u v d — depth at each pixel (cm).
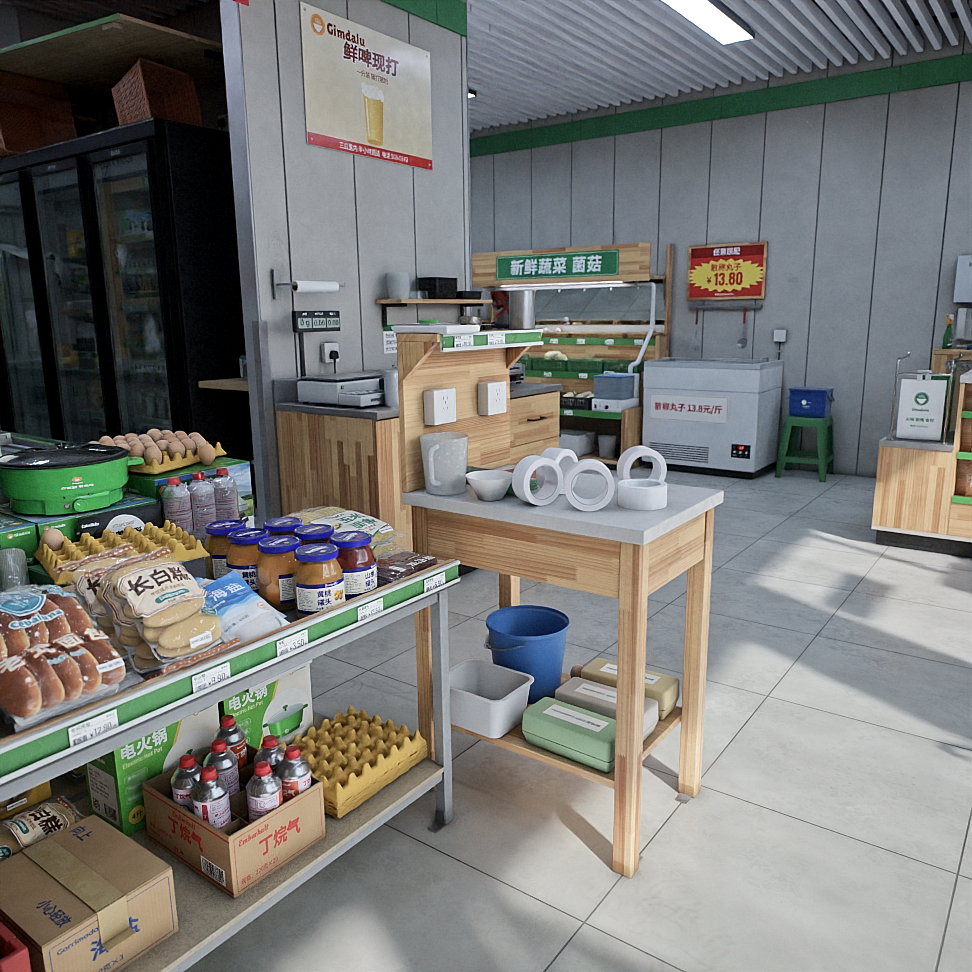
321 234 356.9
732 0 436.1
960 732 234.5
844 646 295.0
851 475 595.5
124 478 191.9
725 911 165.9
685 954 155.0
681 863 180.5
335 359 365.3
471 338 187.8
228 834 155.1
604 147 666.0
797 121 575.9
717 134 610.4
